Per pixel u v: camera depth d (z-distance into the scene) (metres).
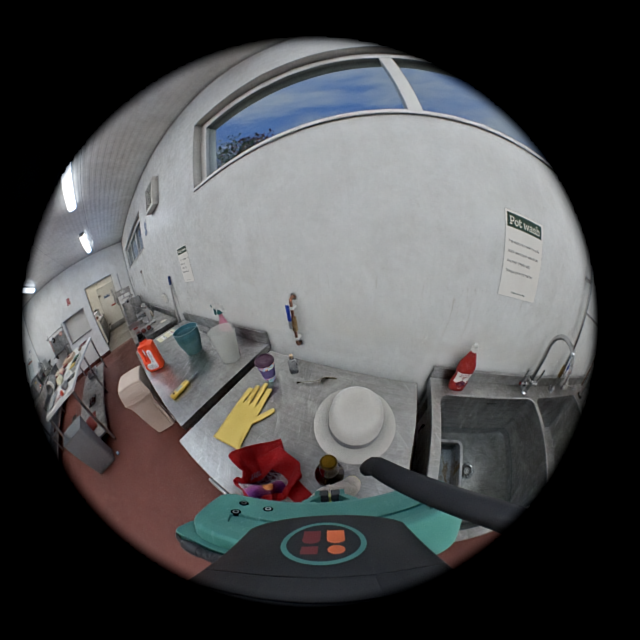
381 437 0.419
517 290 0.279
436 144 0.216
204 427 0.489
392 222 0.429
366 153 0.339
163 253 1.191
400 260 0.475
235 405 0.576
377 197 0.408
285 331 0.868
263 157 0.463
